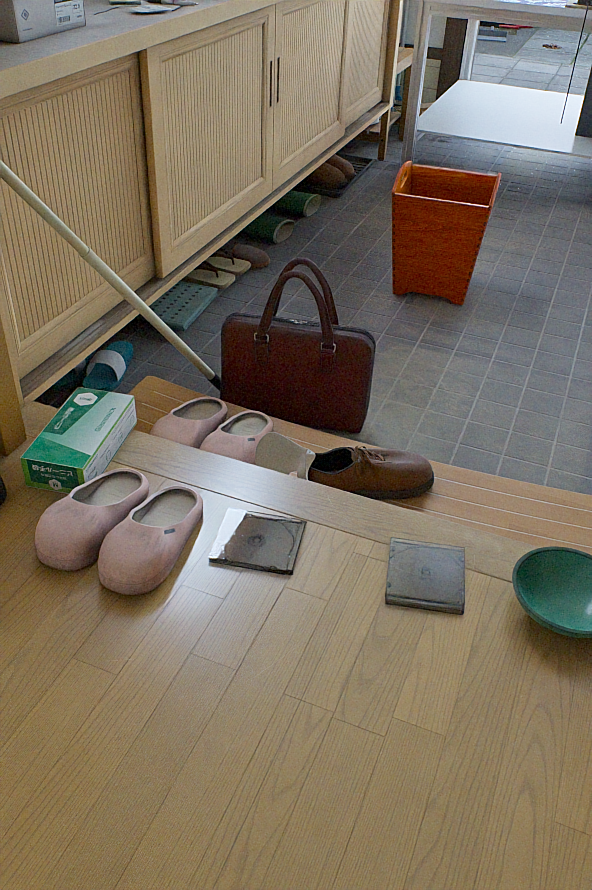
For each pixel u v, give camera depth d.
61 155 1.608
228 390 2.049
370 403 2.171
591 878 0.928
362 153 3.905
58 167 1.609
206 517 1.390
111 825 0.954
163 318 2.416
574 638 1.210
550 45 6.208
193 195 2.114
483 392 2.239
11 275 1.560
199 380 2.227
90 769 1.009
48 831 0.945
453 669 1.155
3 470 1.468
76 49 1.475
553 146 3.334
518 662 1.170
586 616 1.232
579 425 2.129
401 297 2.685
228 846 0.940
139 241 1.973
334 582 1.280
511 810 0.989
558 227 3.243
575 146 3.347
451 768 1.031
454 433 2.077
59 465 1.386
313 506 1.424
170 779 1.003
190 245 2.153
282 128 2.556
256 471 1.496
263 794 0.992
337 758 1.035
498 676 1.148
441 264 2.579
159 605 1.227
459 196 2.706
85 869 0.912
